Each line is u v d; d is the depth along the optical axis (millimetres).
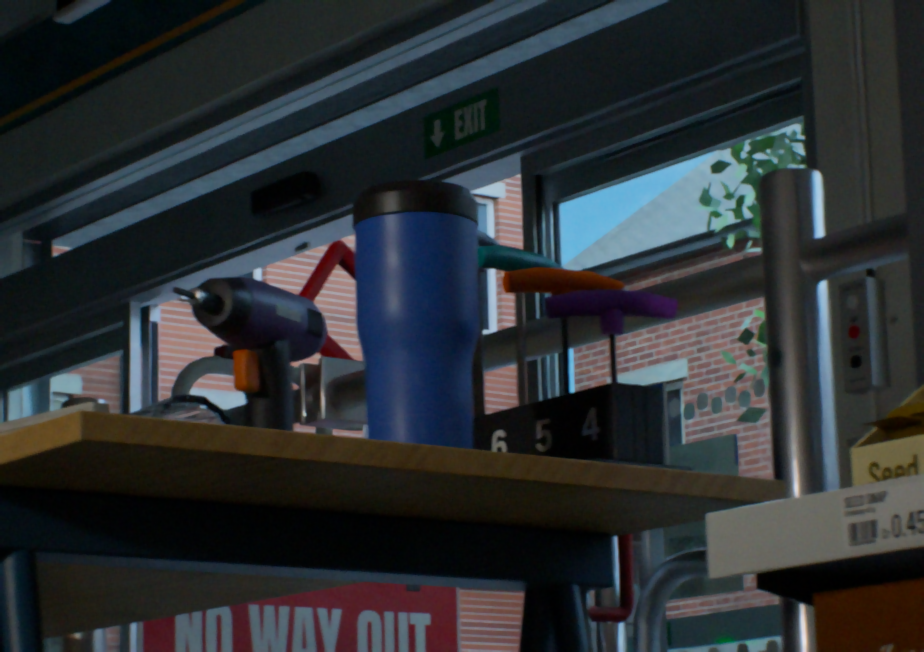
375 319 1647
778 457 1859
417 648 3673
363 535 1763
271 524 1719
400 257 1646
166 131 7545
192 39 7385
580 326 2065
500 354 2147
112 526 1645
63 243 8781
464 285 1656
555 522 1835
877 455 1466
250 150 7746
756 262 1911
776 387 1868
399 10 6575
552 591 1867
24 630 1586
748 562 1452
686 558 3861
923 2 1687
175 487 1630
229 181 8060
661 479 1714
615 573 3898
